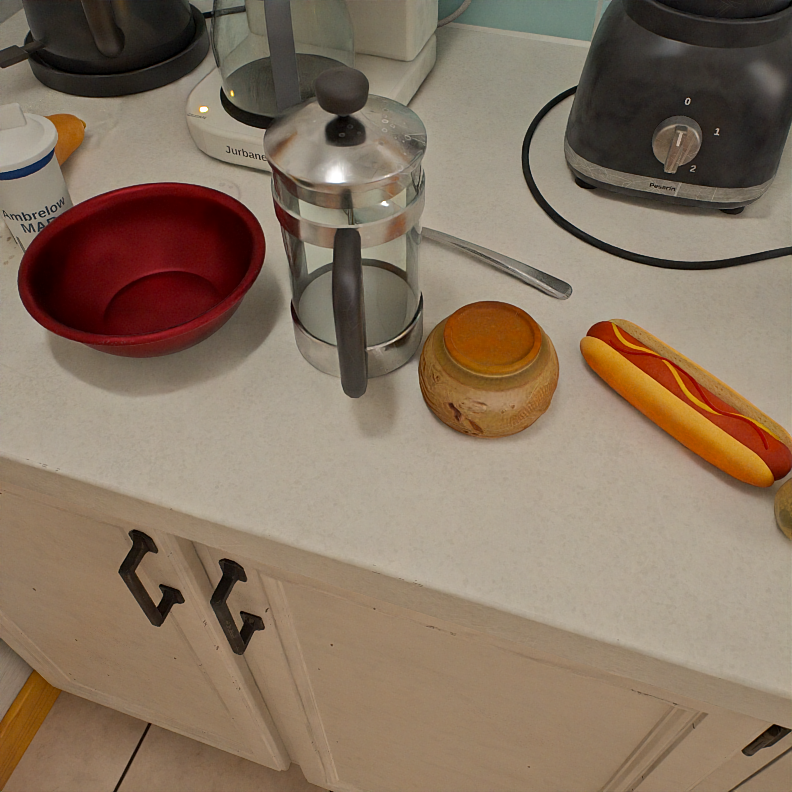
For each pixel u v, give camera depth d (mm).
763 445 440
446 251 596
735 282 571
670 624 405
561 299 560
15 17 851
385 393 506
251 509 451
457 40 810
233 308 509
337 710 781
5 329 546
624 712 543
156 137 699
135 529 562
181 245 580
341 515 448
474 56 788
